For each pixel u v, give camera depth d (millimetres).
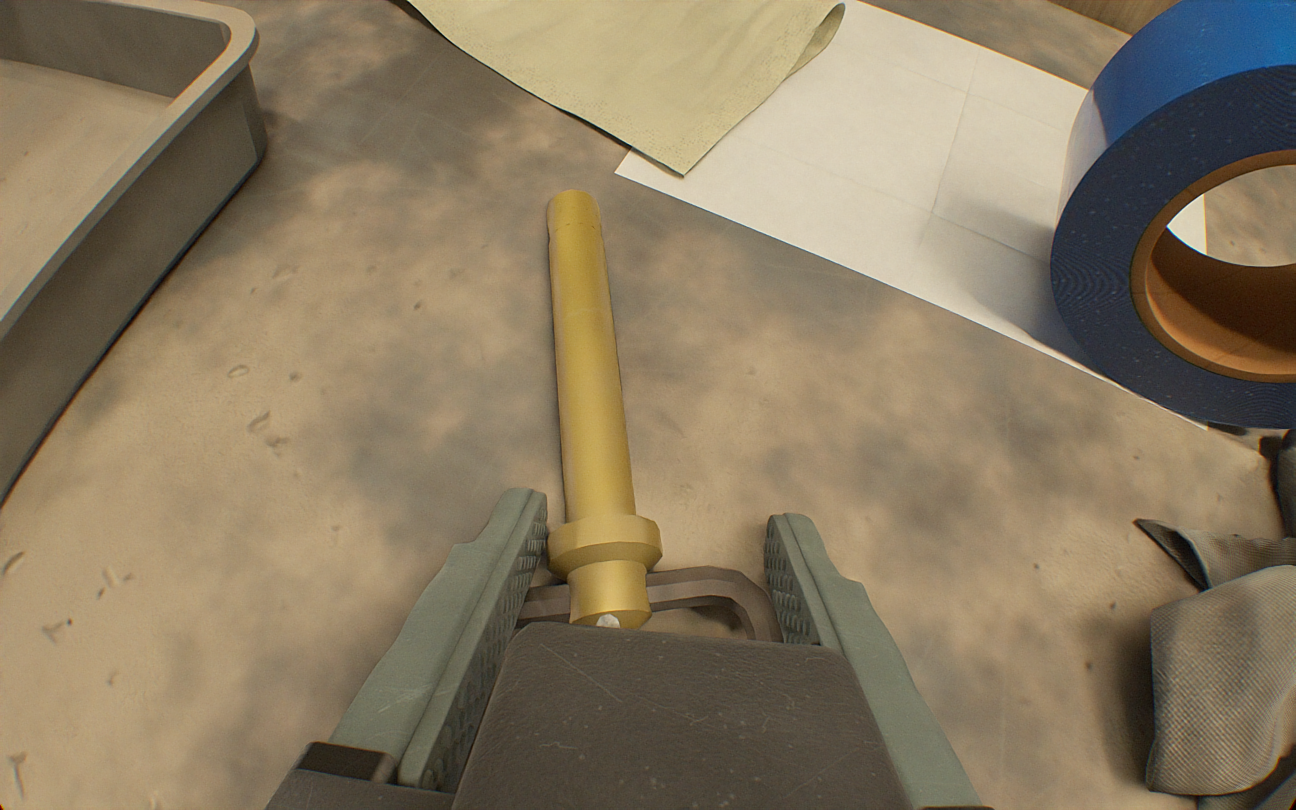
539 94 271
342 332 215
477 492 191
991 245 243
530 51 284
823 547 154
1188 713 142
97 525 180
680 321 222
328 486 190
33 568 172
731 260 235
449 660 101
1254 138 135
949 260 239
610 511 165
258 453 193
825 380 213
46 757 148
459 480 192
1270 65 121
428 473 193
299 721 160
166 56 239
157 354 208
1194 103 138
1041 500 196
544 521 172
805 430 204
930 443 203
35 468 187
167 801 148
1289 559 179
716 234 240
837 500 194
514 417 202
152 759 152
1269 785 146
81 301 186
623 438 180
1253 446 207
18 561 173
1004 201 255
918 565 185
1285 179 278
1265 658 133
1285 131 129
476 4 295
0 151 252
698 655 55
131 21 230
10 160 249
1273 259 251
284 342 212
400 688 93
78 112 262
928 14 316
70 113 262
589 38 288
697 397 208
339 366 209
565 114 268
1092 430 208
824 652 57
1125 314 193
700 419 204
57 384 188
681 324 221
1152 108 146
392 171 250
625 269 231
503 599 126
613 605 152
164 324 214
